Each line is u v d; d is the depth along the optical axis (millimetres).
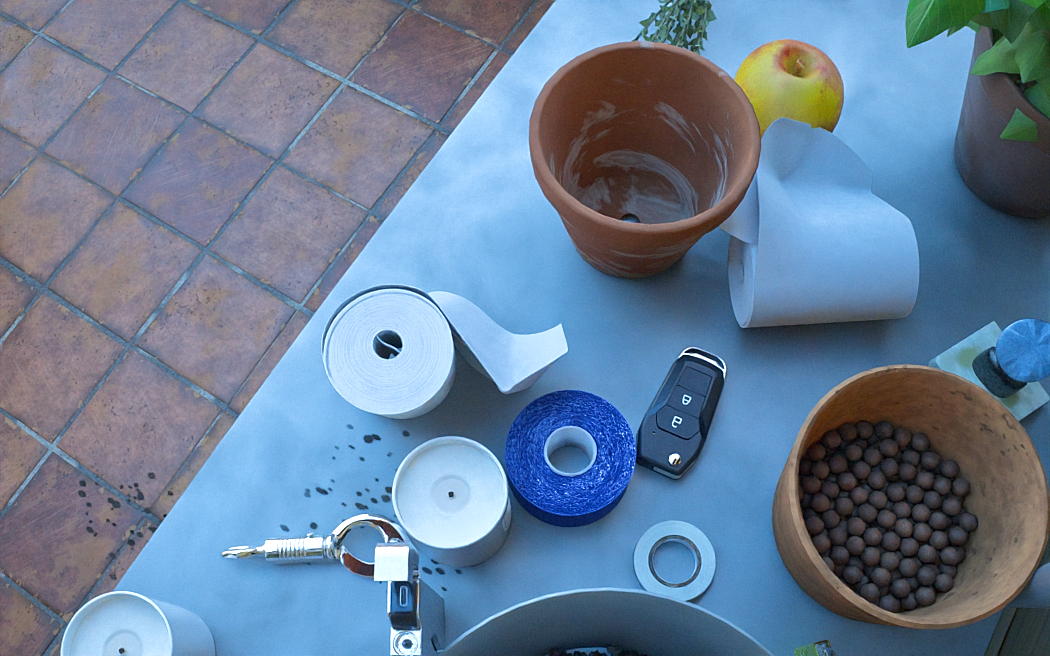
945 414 520
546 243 619
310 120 1680
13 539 1395
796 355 590
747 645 434
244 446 568
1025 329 502
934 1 427
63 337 1522
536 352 552
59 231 1597
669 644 487
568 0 696
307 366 588
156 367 1503
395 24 1760
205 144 1661
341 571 540
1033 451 477
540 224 625
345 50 1738
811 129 593
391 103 1693
